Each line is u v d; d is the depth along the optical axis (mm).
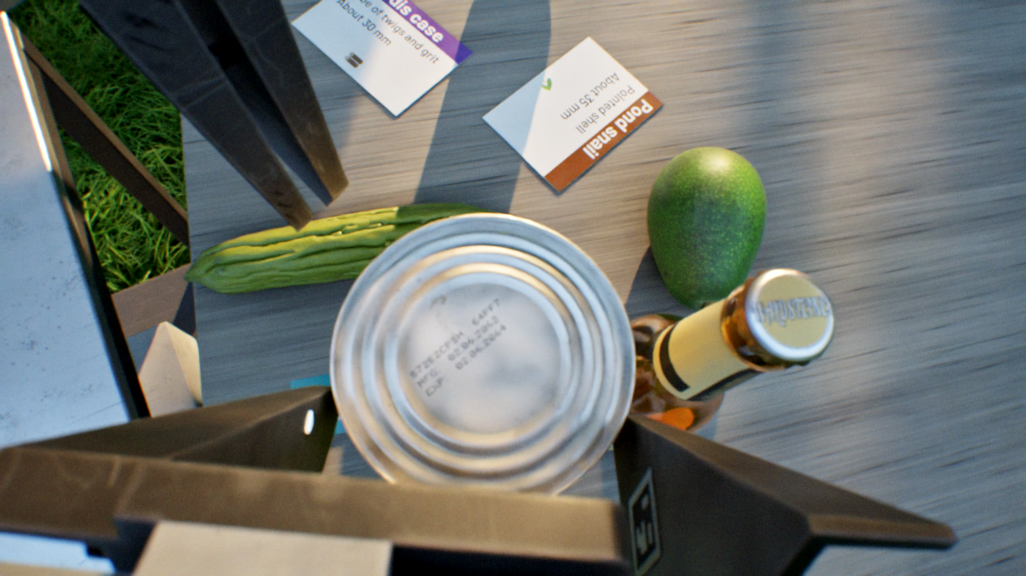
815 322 151
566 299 165
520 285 165
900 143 450
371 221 355
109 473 68
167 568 57
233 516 61
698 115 441
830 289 408
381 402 153
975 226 433
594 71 443
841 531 73
